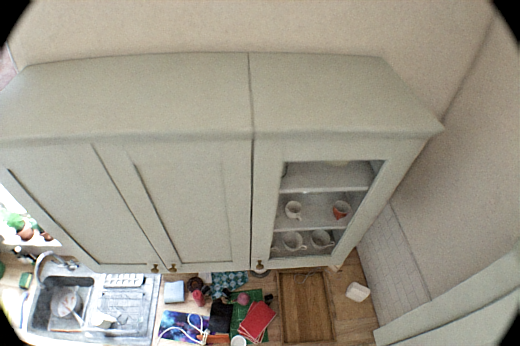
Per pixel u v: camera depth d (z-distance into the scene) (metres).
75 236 0.815
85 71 0.625
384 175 0.668
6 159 0.523
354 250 1.736
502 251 0.683
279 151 0.575
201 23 0.653
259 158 0.587
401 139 0.573
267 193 0.691
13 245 1.483
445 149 0.938
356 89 0.602
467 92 0.811
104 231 0.799
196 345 1.316
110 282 1.493
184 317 1.408
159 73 0.617
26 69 0.648
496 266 0.429
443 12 0.649
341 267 1.647
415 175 1.131
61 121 0.480
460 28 0.682
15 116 0.492
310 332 1.378
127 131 0.468
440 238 0.971
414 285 1.118
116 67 0.638
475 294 0.476
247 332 1.292
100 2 0.580
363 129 0.507
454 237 0.895
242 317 1.425
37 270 1.212
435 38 0.710
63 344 1.238
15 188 0.601
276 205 0.745
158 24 0.643
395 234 1.285
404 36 0.706
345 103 0.557
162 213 0.742
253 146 0.576
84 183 0.619
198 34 0.674
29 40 0.612
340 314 1.451
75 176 0.598
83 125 0.472
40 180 0.598
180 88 0.570
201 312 1.434
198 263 1.012
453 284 0.888
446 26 0.680
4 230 1.407
